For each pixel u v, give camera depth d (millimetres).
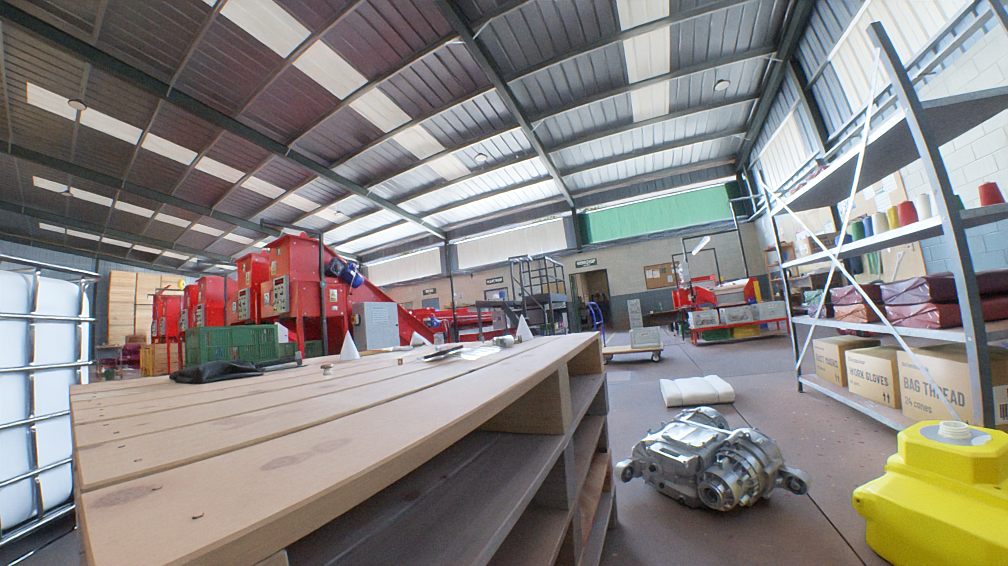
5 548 645
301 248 3529
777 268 7474
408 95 6500
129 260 14230
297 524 124
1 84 3773
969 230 2128
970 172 2007
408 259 15196
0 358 708
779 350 3189
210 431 236
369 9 4479
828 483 868
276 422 268
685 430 1127
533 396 573
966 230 2163
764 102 6091
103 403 339
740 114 6959
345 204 11251
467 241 13716
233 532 102
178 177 8200
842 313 1287
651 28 4798
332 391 422
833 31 3517
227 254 15239
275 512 119
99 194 8219
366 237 14491
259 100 6023
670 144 8367
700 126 7528
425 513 335
